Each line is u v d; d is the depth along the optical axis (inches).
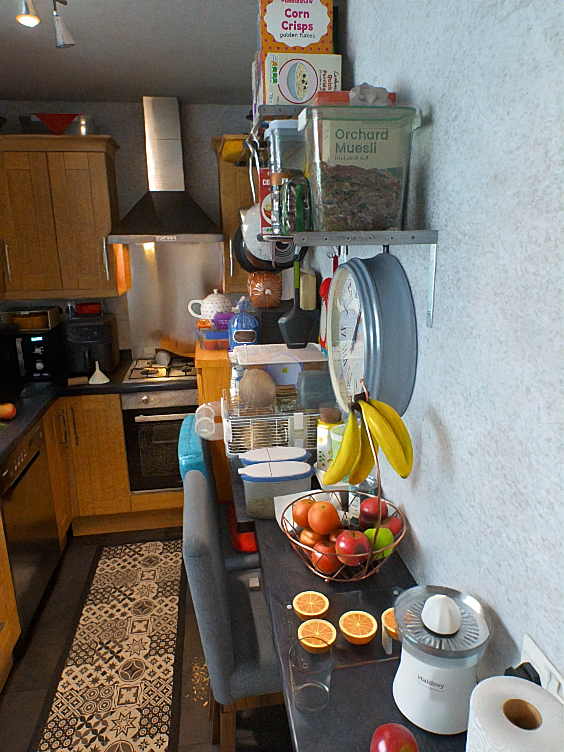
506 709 25.37
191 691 79.28
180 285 131.17
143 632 91.08
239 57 90.01
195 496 54.86
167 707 76.54
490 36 31.76
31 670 83.58
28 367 114.68
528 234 29.10
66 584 104.13
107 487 117.17
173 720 74.47
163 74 98.85
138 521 122.28
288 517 58.01
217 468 82.53
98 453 114.89
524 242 29.50
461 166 36.11
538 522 29.60
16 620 81.89
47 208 110.97
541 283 28.20
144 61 91.31
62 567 109.50
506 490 32.69
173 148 117.20
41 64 92.05
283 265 84.54
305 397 67.32
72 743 71.32
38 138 106.62
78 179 110.51
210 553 47.71
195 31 78.20
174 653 86.40
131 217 111.82
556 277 26.98
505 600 33.49
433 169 40.44
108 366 120.27
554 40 26.17
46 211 111.09
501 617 34.08
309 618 41.95
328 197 40.77
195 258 130.08
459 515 39.22
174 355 129.96
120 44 83.03
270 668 51.56
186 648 87.54
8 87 105.82
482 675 37.02
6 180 108.49
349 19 59.76
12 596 80.83
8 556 80.33
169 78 101.43
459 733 33.61
